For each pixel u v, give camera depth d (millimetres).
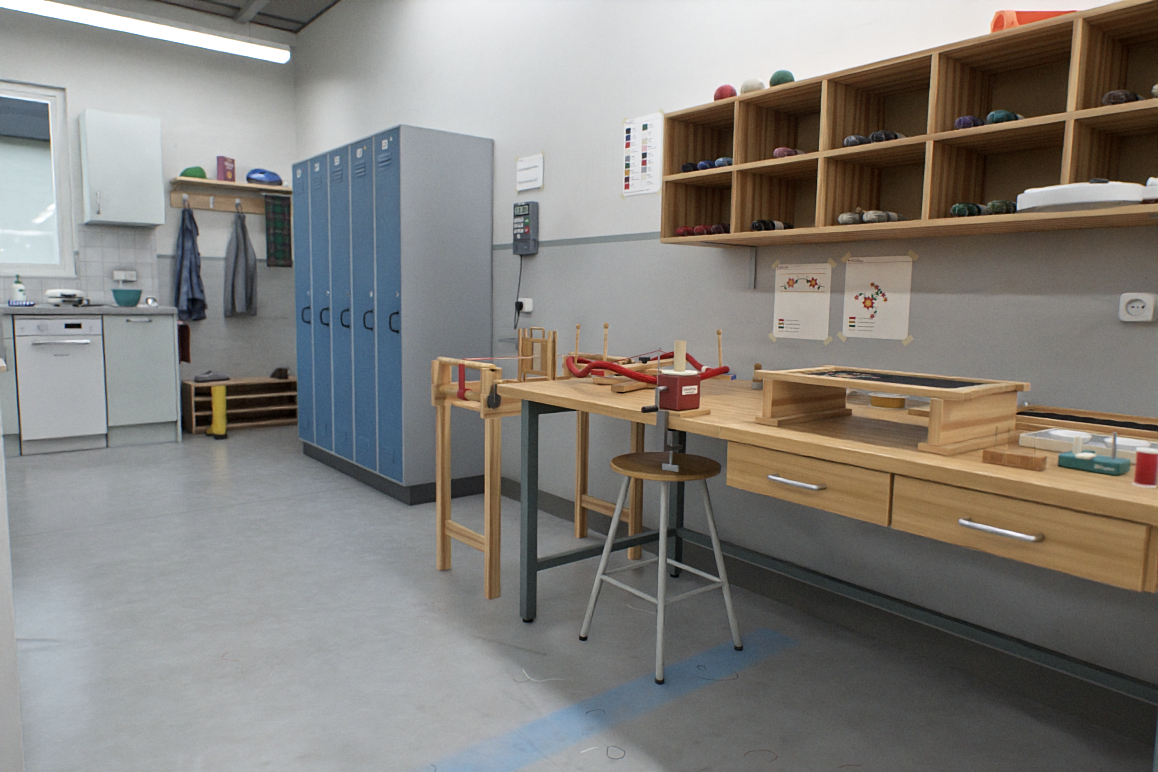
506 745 1750
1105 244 1806
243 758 1685
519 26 3598
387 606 2518
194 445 5091
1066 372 1885
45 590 2605
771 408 1669
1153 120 1580
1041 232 1912
